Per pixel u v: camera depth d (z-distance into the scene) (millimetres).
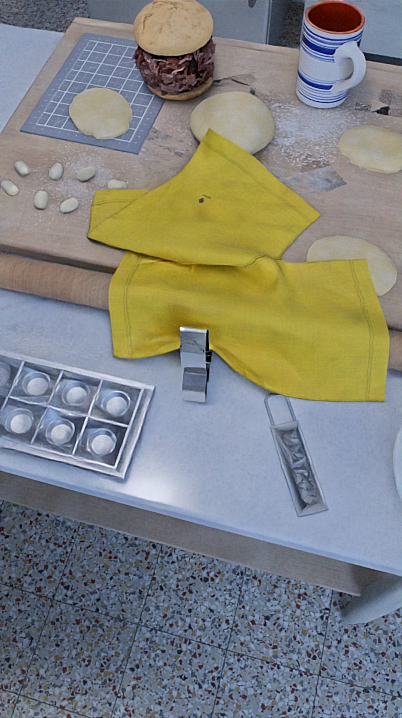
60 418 641
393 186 790
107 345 696
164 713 1236
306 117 856
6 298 729
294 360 673
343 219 762
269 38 1987
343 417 651
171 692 1256
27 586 1361
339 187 789
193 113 806
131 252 734
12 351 693
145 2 1902
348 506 603
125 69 907
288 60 921
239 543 1173
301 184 792
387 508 602
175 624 1322
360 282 697
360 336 650
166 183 790
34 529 1425
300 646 1298
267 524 595
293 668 1277
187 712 1237
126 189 773
